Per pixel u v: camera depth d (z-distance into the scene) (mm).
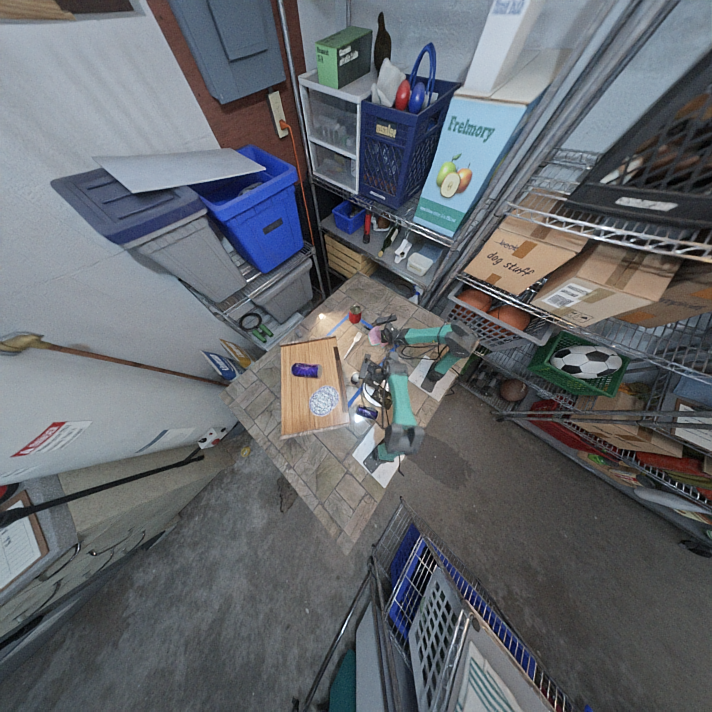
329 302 1166
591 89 446
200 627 1190
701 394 884
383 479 745
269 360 1005
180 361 1351
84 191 630
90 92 633
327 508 721
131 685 1141
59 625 1202
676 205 491
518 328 1019
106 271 840
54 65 592
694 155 450
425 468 1460
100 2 630
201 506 1421
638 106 647
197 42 653
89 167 687
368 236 1194
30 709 1153
